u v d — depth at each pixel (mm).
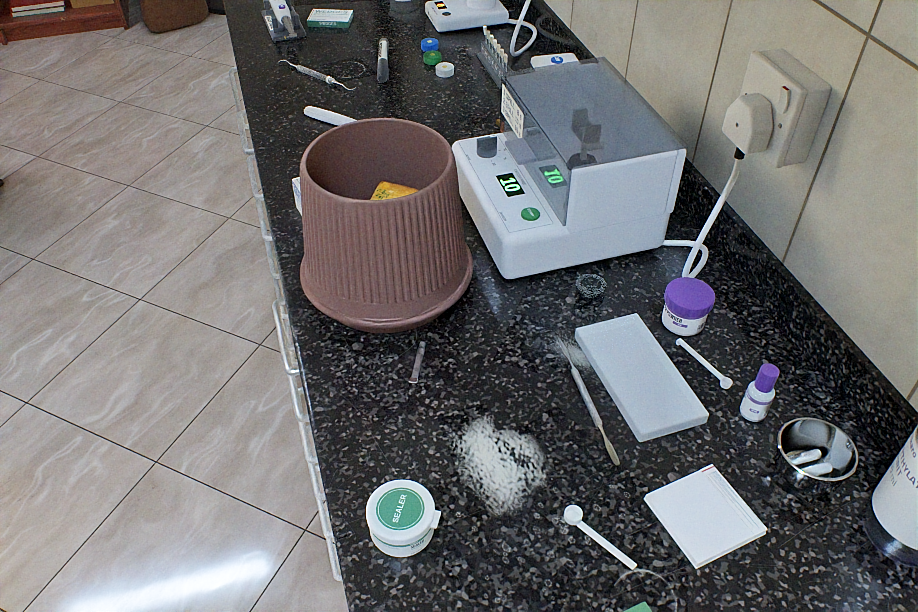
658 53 1022
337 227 780
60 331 2108
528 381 820
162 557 1635
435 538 692
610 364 816
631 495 721
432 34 1398
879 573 665
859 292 753
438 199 783
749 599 650
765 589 656
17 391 1959
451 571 670
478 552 682
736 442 763
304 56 1342
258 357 2034
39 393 1954
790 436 748
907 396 720
